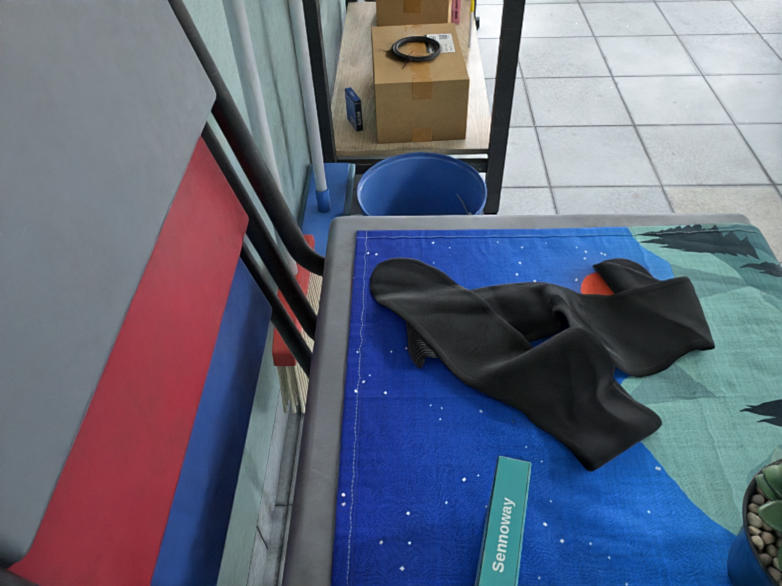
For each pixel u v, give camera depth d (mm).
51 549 256
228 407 473
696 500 364
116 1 322
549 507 363
